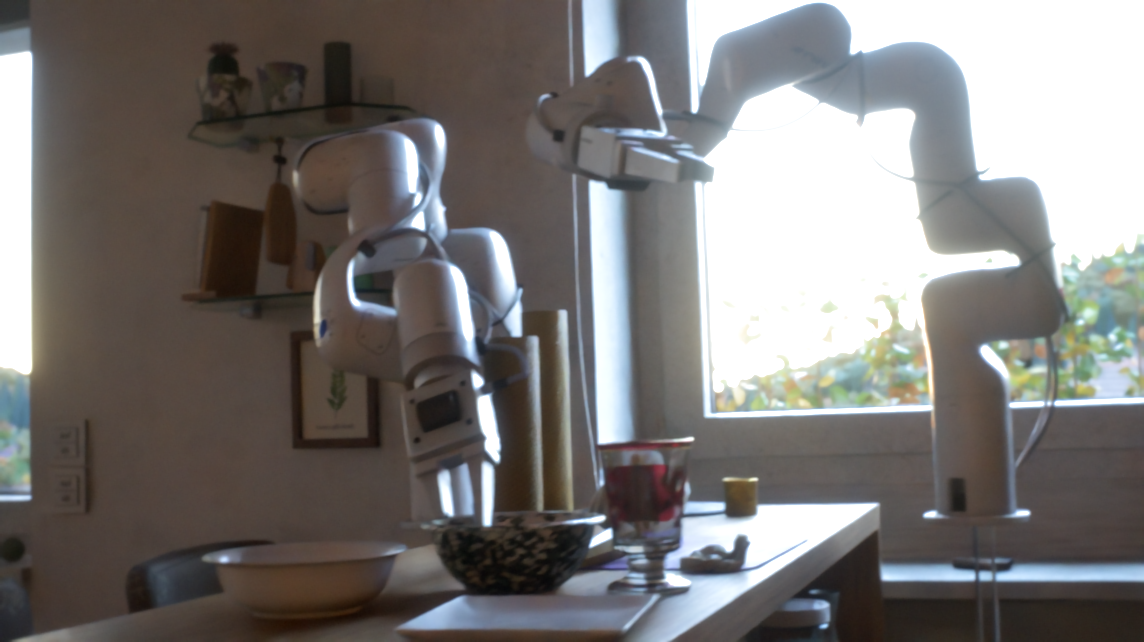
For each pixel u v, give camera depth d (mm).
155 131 2469
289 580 960
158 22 2482
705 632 935
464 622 908
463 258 1712
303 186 1488
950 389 1569
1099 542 2093
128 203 2481
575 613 935
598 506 1597
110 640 908
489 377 1328
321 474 2303
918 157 1561
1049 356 1629
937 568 2040
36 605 2503
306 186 1487
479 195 2229
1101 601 2022
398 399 2259
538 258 2186
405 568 1308
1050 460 2126
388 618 978
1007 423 1565
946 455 1571
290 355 2320
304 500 2312
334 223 2323
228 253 2244
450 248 1720
